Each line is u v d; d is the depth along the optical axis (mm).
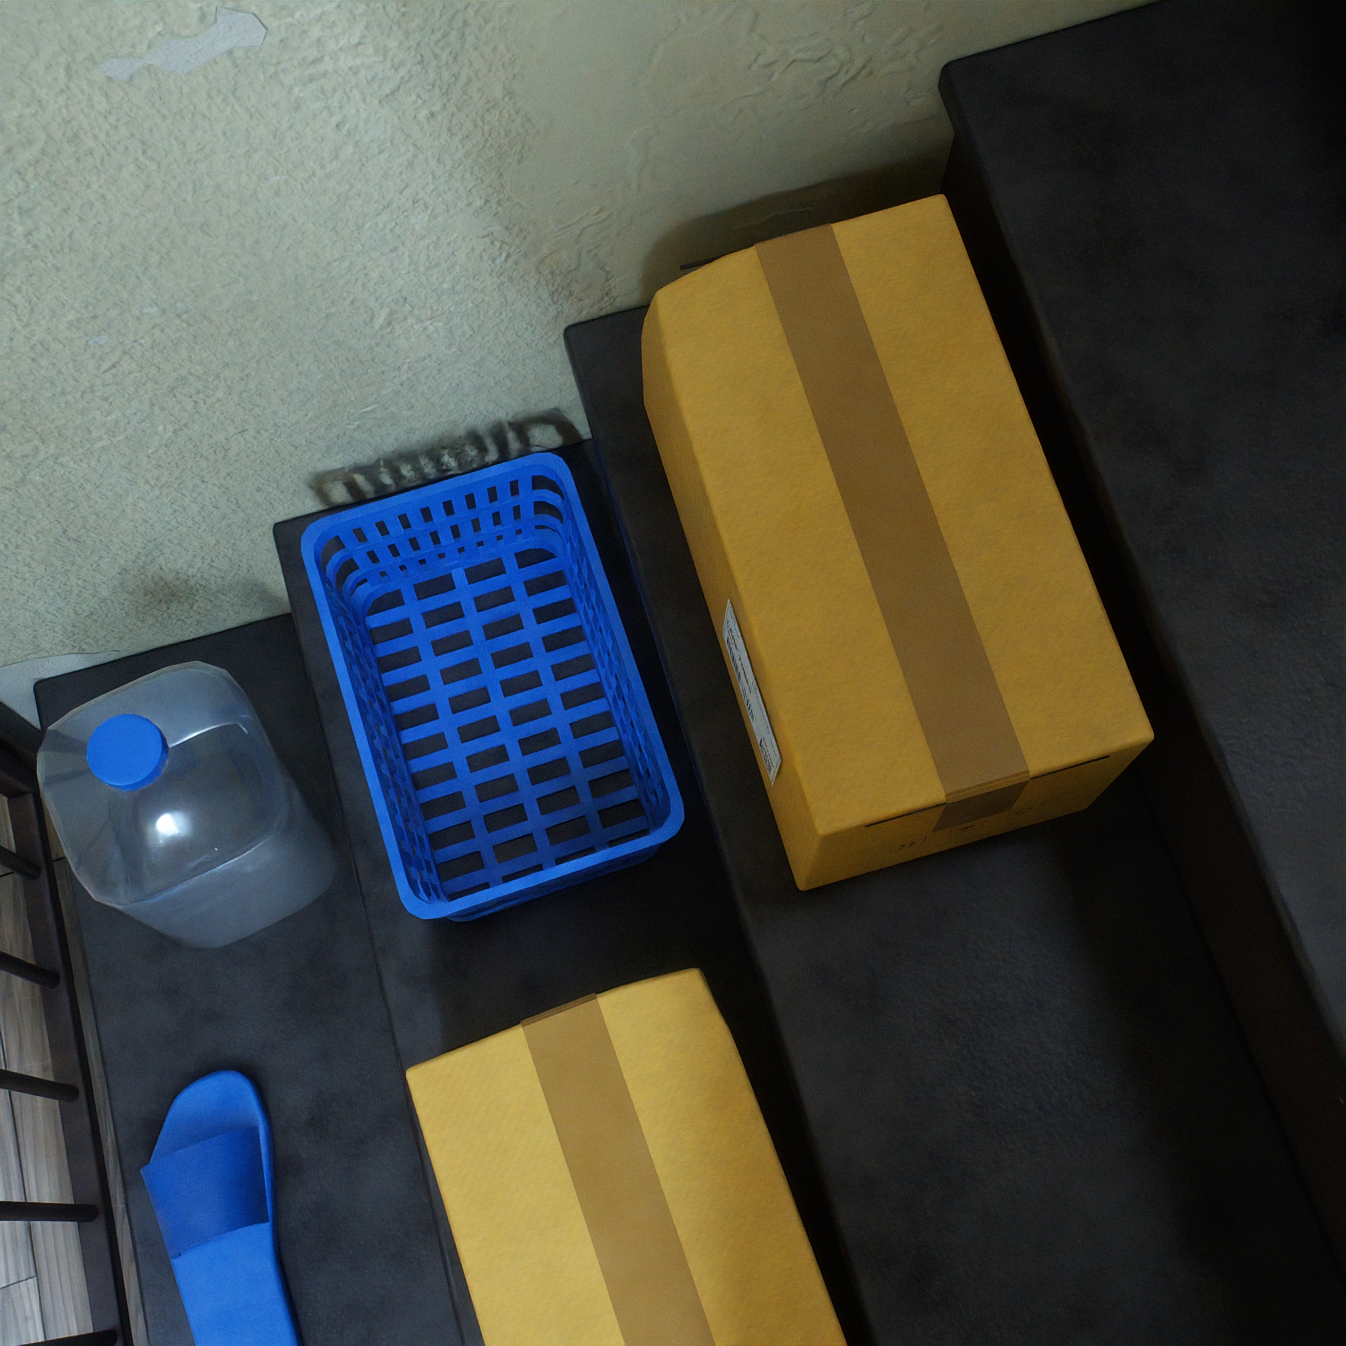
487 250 1139
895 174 1200
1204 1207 1070
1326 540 994
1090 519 1110
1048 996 1107
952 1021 1103
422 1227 1432
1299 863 940
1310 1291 1056
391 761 1303
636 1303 1036
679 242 1198
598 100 1028
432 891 1281
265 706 1564
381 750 1276
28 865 1588
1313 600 984
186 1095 1443
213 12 880
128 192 987
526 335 1254
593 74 1005
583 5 950
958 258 1073
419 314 1187
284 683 1570
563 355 1297
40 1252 1612
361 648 1337
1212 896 1087
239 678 1572
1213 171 1065
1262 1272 1059
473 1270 1043
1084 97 1082
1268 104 1078
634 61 1005
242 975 1493
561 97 1016
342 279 1123
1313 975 923
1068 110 1079
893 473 1030
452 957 1306
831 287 1067
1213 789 1034
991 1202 1071
